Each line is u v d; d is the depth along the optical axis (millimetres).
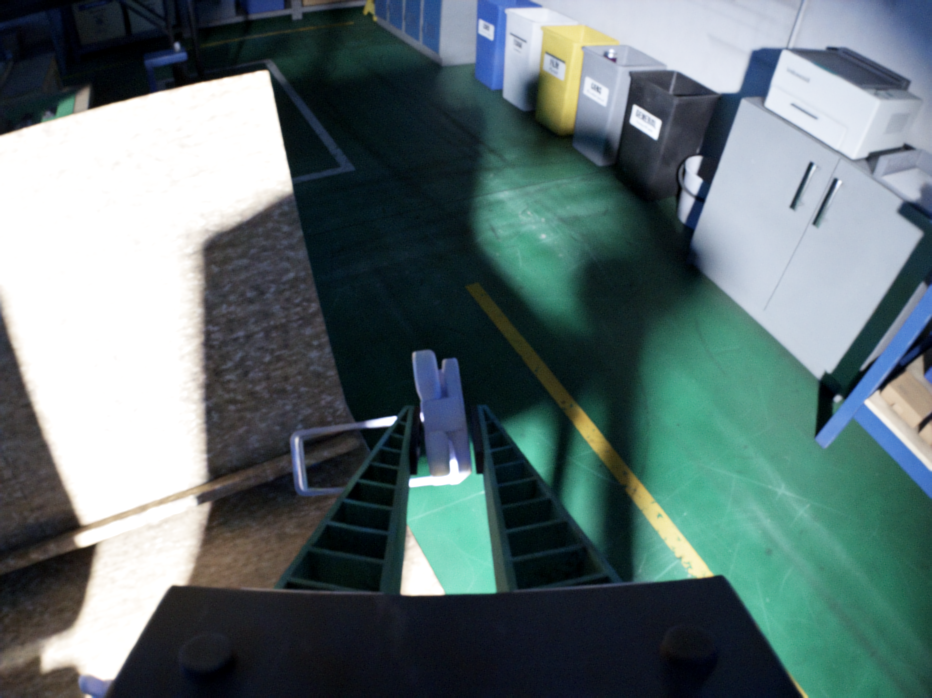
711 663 53
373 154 2566
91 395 406
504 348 1769
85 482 418
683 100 2081
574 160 2682
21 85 1872
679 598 64
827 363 1696
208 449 464
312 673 53
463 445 168
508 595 66
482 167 2549
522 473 142
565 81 2639
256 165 424
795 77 1489
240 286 443
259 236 440
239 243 434
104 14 3455
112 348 406
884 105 1313
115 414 418
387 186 2372
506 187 2440
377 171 2457
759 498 1454
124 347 410
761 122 1634
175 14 4000
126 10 3762
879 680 1095
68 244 370
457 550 1303
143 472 441
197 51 2341
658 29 2415
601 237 2237
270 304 459
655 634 59
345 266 1982
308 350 485
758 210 1766
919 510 1441
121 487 434
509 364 1725
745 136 1708
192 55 3532
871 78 1426
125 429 425
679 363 1787
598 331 1857
